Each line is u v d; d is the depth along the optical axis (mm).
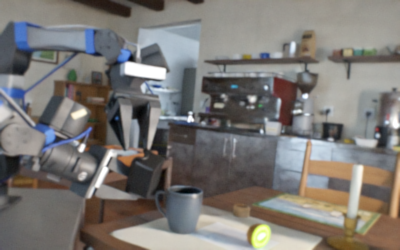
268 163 2535
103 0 4265
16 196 866
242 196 1162
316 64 2948
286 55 3135
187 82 6298
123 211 3064
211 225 838
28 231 671
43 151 529
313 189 1407
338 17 2828
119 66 722
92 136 5005
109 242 681
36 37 724
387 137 2304
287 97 2865
